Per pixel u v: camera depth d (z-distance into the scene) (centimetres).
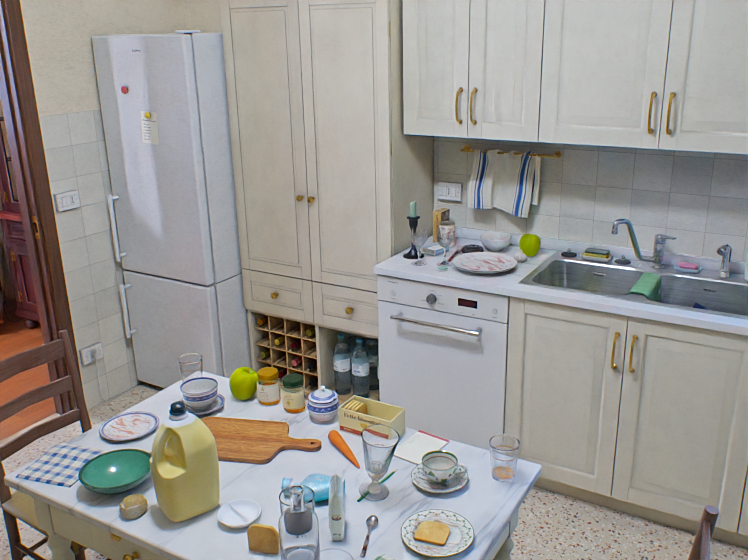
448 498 178.6
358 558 158.8
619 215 313.8
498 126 295.0
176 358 384.6
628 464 280.7
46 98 337.6
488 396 303.8
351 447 201.2
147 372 400.2
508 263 306.6
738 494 262.4
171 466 168.2
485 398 304.8
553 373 285.9
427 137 340.0
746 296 282.7
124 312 386.0
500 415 303.5
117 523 171.6
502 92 290.3
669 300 297.3
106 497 181.3
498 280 292.3
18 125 330.1
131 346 403.3
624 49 263.2
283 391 218.4
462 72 296.2
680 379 261.4
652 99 259.5
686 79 256.4
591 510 297.2
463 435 315.7
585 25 267.6
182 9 399.8
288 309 366.3
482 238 328.5
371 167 318.7
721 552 272.3
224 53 341.3
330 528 162.9
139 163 357.3
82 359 374.3
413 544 161.0
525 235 320.6
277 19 321.5
